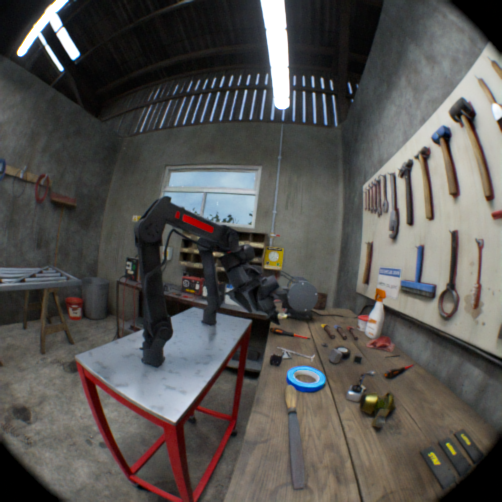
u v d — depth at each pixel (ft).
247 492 0.420
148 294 1.416
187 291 6.677
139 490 0.939
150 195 8.270
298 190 7.181
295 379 1.569
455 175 1.308
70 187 6.277
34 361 2.562
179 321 2.649
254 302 1.985
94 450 1.357
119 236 8.473
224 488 1.523
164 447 2.277
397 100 2.383
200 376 1.440
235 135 7.751
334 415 1.073
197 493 1.081
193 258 7.212
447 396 0.792
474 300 0.943
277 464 0.639
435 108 1.397
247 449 0.765
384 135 3.260
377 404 0.983
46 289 3.730
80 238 7.368
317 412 1.136
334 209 6.915
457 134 1.096
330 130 7.080
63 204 5.799
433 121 1.497
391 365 1.747
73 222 6.817
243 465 0.627
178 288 7.175
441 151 1.497
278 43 2.347
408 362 1.723
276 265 6.903
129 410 3.012
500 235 0.669
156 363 1.423
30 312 4.261
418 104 1.775
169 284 7.404
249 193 7.637
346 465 0.542
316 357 2.149
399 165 2.709
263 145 7.515
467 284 1.110
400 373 1.518
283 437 0.882
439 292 1.580
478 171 0.899
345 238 6.275
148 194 8.295
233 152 7.709
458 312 1.167
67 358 3.708
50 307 5.460
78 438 1.393
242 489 0.441
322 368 1.871
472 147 0.850
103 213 8.753
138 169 8.535
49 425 1.133
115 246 8.490
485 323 0.719
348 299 5.172
